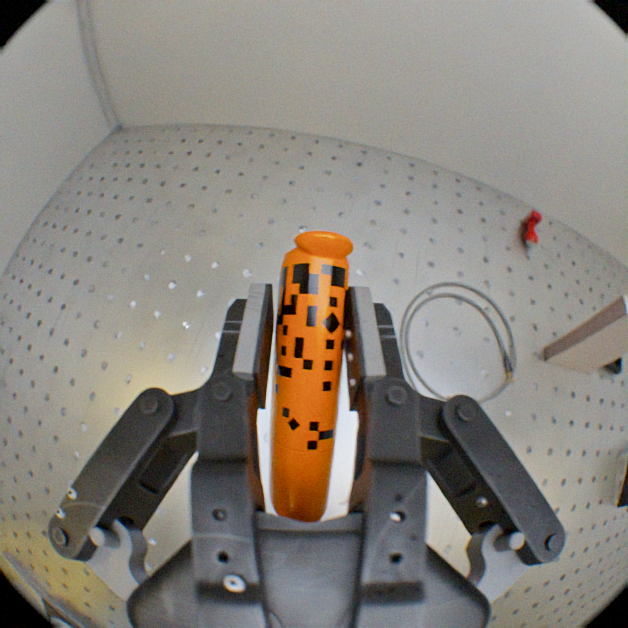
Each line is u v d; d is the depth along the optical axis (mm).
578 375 374
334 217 475
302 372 93
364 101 477
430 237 470
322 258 95
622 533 204
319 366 93
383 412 68
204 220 462
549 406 352
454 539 273
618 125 246
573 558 218
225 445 60
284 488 92
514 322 412
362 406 79
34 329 356
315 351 93
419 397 77
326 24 340
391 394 70
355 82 443
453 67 352
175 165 529
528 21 192
